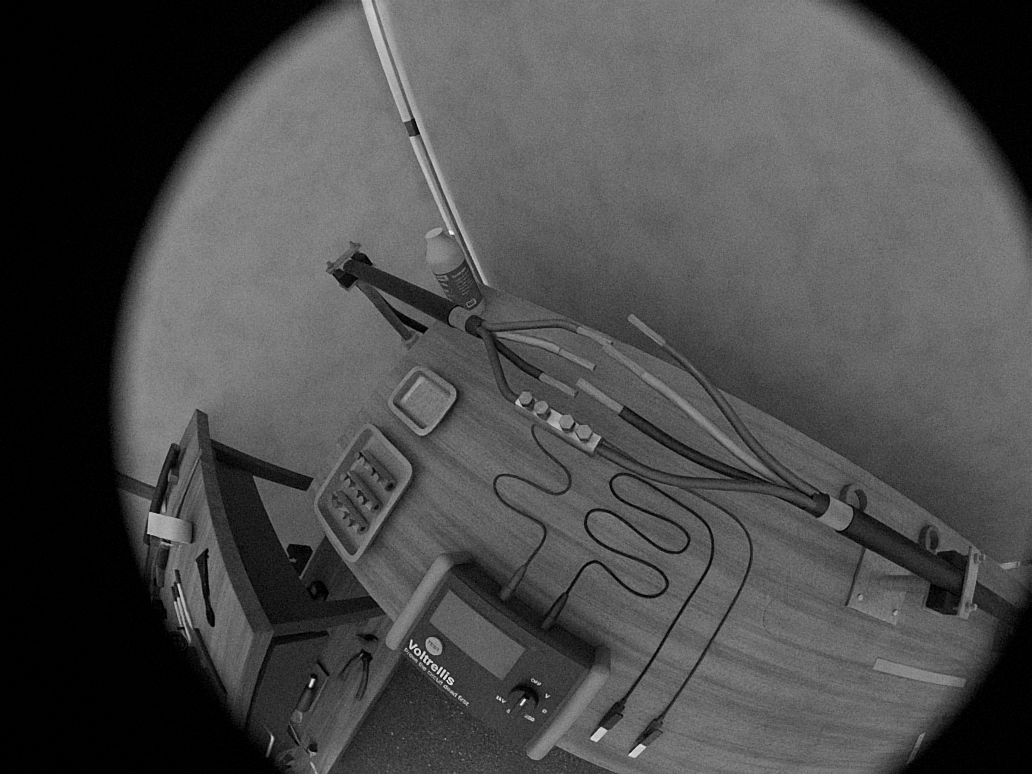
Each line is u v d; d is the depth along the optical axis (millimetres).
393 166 581
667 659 285
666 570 339
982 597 115
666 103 320
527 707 204
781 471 235
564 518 377
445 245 400
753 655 273
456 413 454
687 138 359
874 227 288
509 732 195
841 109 188
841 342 494
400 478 404
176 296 219
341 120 372
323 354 696
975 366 277
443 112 482
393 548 358
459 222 881
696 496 379
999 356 220
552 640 256
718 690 256
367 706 522
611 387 460
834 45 116
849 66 129
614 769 208
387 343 911
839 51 120
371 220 630
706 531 357
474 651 241
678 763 205
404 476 405
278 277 467
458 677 226
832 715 198
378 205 621
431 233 387
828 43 119
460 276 452
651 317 808
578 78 332
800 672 248
